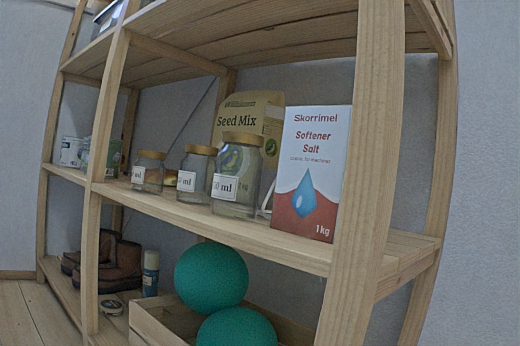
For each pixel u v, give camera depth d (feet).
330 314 0.969
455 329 1.801
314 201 1.374
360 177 0.957
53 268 3.592
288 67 2.995
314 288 2.599
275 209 1.514
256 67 3.154
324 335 0.971
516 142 1.671
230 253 2.454
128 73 3.833
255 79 3.259
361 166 0.958
